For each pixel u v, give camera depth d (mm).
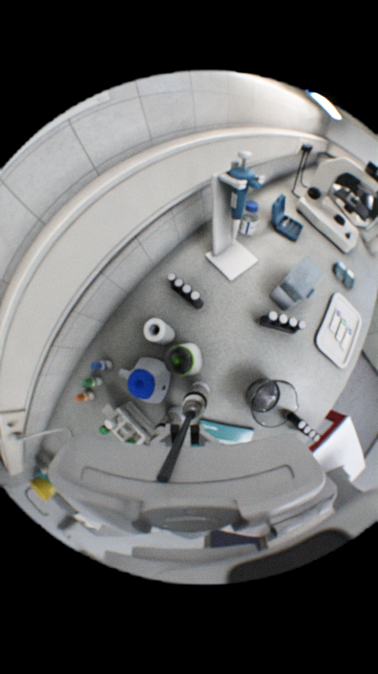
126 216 172
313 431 240
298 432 304
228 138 140
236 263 378
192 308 370
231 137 140
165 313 371
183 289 304
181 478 71
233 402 329
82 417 331
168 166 145
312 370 330
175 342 358
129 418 278
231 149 171
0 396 87
